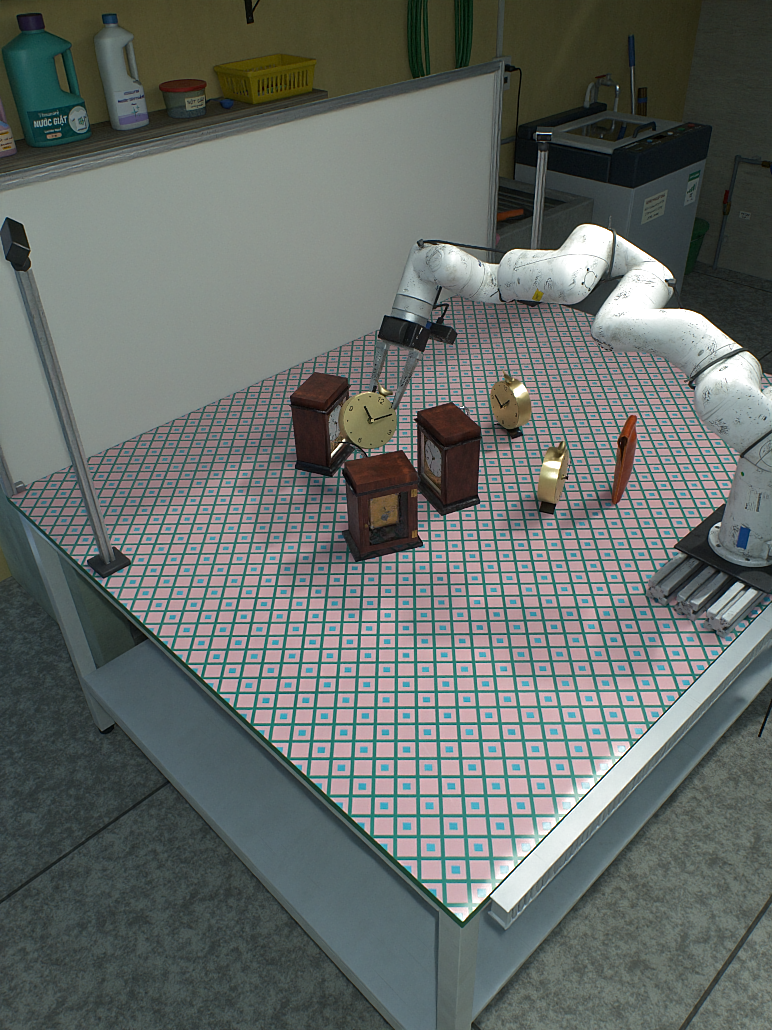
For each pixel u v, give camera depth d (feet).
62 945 5.957
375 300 7.696
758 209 14.486
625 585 5.005
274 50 8.713
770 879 6.186
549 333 7.711
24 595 8.890
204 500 5.811
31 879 6.358
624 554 5.228
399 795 3.918
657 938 5.873
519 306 8.201
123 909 6.152
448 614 4.855
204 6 8.010
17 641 8.355
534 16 11.146
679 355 4.391
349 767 4.048
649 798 5.885
